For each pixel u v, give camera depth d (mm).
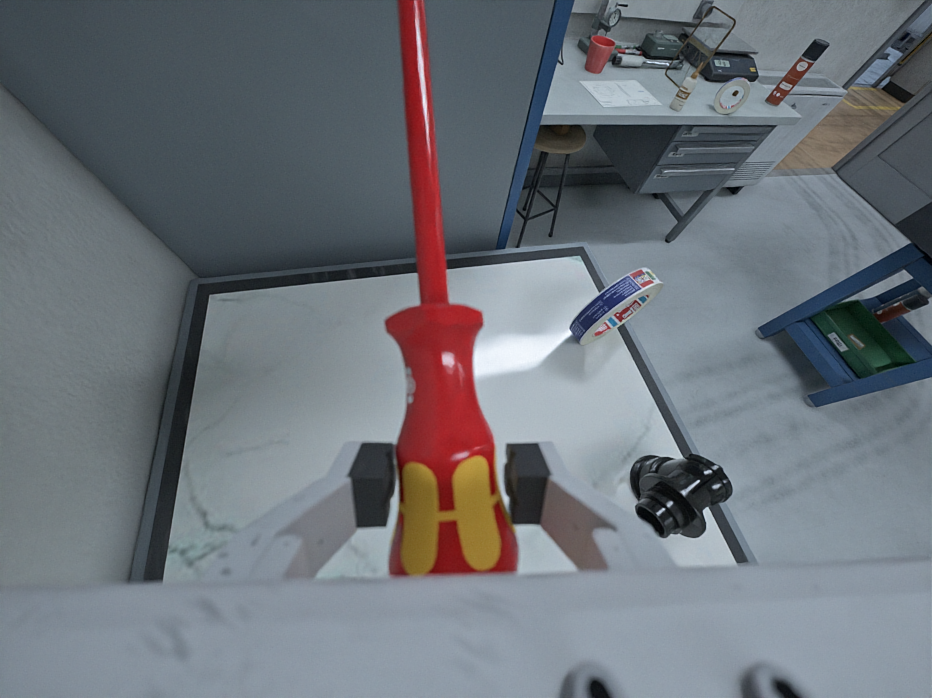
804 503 1363
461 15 251
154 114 261
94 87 238
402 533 79
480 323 85
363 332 386
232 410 326
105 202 300
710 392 1575
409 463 78
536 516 84
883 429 1590
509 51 280
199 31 225
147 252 343
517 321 421
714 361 1668
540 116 339
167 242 365
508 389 373
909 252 1199
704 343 1718
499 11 254
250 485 296
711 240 2150
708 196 1757
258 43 238
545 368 392
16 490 200
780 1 1531
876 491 1427
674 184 1608
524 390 375
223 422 320
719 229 2220
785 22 1620
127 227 322
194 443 308
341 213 386
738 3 1460
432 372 81
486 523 77
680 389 1563
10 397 205
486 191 406
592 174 2209
